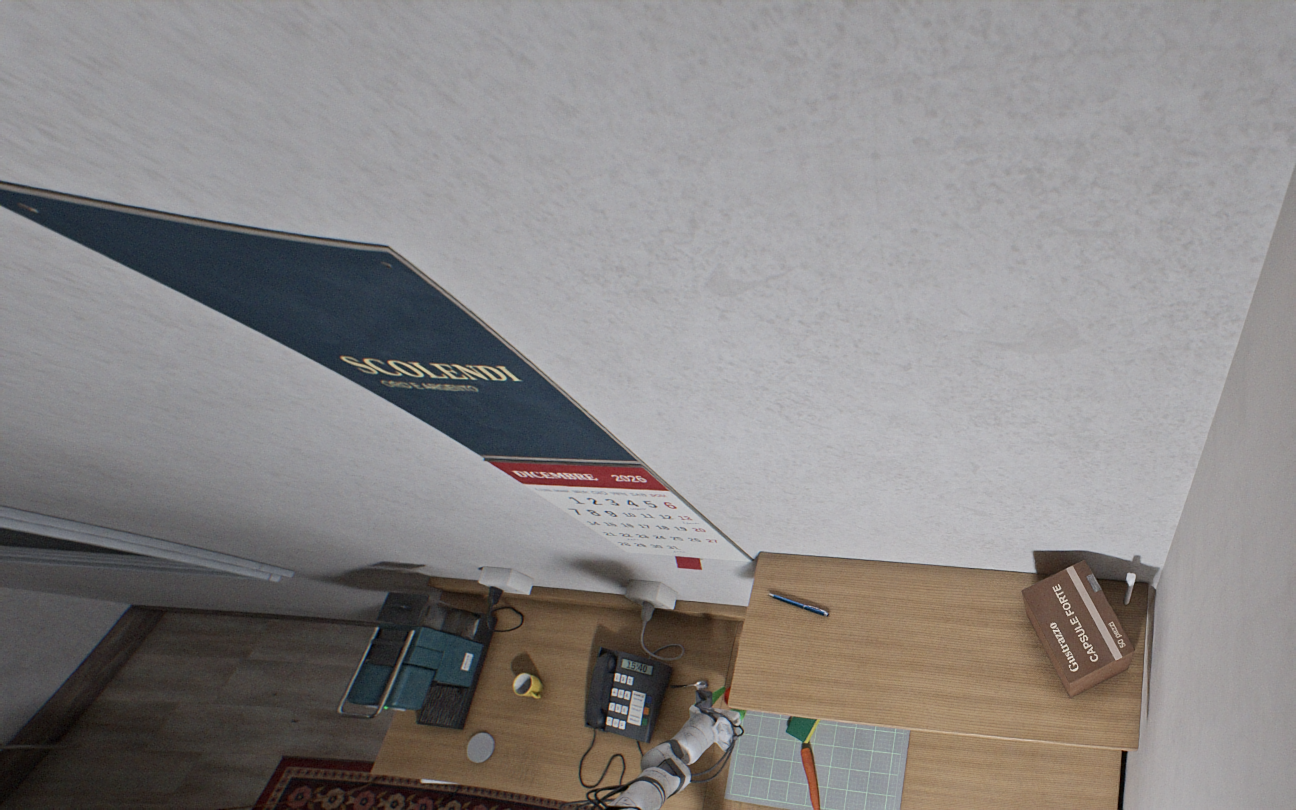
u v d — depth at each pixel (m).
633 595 1.536
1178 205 0.473
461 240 0.533
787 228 0.515
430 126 0.436
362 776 2.447
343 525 1.341
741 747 1.627
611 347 0.675
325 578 1.861
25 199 0.562
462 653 1.610
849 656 1.221
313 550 1.562
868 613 1.244
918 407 0.771
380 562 1.620
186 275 0.617
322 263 0.573
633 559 1.399
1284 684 0.394
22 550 1.739
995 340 0.647
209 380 0.807
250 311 0.655
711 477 0.981
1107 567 1.212
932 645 1.227
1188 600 0.836
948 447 0.855
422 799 2.421
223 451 1.019
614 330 0.646
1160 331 0.614
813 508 1.068
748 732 1.639
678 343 0.667
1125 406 0.738
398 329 0.655
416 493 1.120
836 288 0.585
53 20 0.424
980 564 1.253
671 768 1.271
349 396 0.806
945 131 0.425
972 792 1.606
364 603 2.197
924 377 0.714
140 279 0.639
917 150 0.441
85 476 1.197
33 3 0.418
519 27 0.370
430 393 0.775
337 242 0.547
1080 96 0.394
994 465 0.892
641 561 1.408
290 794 2.427
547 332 0.651
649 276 0.569
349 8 0.378
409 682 1.473
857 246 0.534
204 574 1.757
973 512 1.038
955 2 0.342
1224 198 0.462
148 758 2.481
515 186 0.476
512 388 0.753
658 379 0.733
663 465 0.950
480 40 0.380
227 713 2.532
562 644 1.705
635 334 0.653
